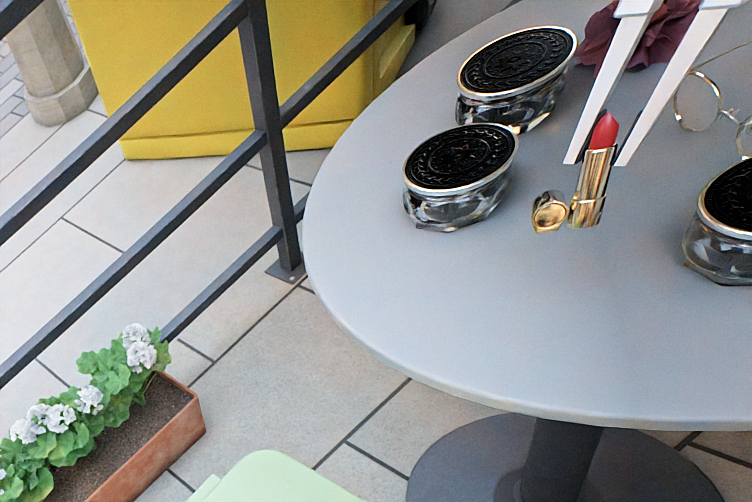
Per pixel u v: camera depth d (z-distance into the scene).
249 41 1.302
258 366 1.626
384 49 1.918
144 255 1.412
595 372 0.562
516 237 0.659
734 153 0.625
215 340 1.727
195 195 1.418
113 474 1.431
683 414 0.524
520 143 0.720
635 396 0.542
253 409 1.562
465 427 1.333
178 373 1.715
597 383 0.557
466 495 1.252
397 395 1.440
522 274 0.635
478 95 0.702
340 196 0.781
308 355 1.586
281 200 1.571
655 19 0.703
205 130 2.077
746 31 0.689
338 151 0.823
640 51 0.710
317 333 1.611
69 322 1.385
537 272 0.631
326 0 1.651
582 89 0.726
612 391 0.550
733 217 0.534
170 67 1.229
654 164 0.648
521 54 0.706
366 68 1.745
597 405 0.548
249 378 1.616
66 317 1.374
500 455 1.269
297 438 1.475
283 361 1.605
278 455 0.942
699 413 0.521
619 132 0.681
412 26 1.965
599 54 0.731
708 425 0.522
